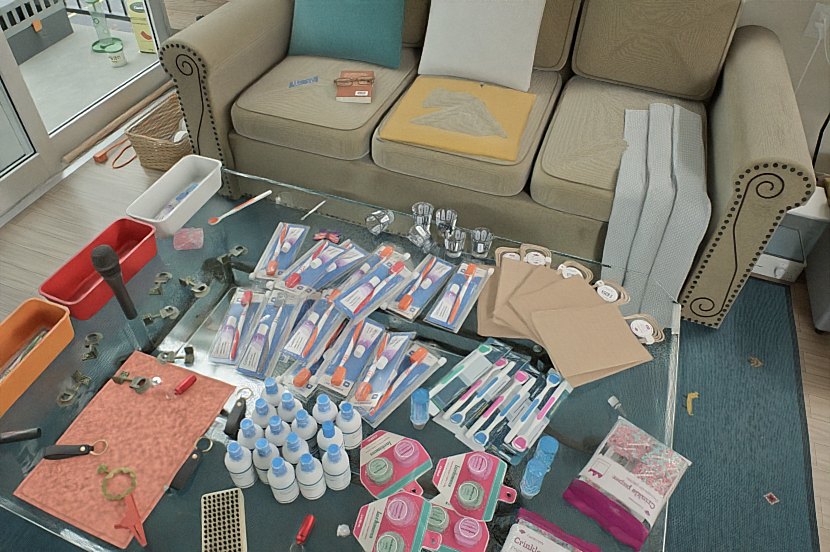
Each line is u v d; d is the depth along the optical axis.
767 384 1.642
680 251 1.593
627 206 1.598
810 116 2.163
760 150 1.407
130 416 1.052
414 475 0.990
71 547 1.284
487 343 1.191
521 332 1.194
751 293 1.901
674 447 1.503
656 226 1.574
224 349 1.161
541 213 1.757
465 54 1.950
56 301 1.177
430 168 1.759
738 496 1.406
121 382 1.095
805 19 1.957
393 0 1.974
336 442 0.955
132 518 0.904
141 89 2.684
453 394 1.092
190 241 1.362
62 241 2.024
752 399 1.607
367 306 1.206
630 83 1.986
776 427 1.541
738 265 1.594
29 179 2.184
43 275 1.904
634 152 1.700
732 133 1.561
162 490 0.955
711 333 1.781
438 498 0.962
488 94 1.939
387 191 1.913
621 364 1.150
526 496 0.958
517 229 1.830
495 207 1.803
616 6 1.853
